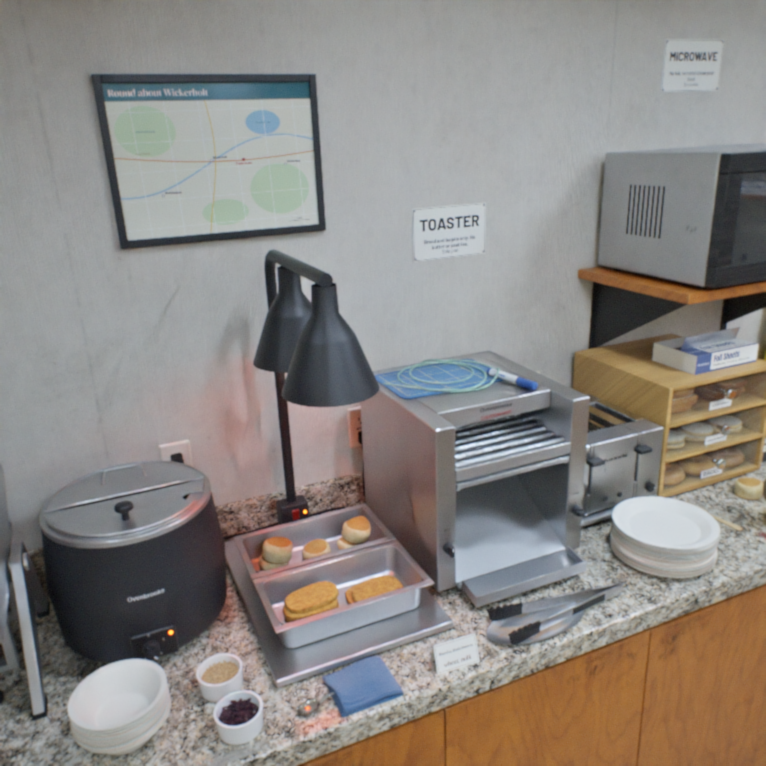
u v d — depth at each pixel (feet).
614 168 5.951
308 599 4.470
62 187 4.523
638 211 5.781
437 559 4.672
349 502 6.060
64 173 4.504
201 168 4.804
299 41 4.851
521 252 6.112
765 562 5.057
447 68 5.344
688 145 6.518
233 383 5.384
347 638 4.349
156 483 4.516
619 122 6.130
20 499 4.991
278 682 4.036
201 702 3.998
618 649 4.721
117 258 4.782
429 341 5.995
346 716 3.855
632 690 4.922
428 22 5.180
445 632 4.473
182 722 3.867
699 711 5.349
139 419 5.169
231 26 4.650
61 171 4.494
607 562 5.125
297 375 3.874
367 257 5.531
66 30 4.286
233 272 5.133
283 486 5.829
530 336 6.424
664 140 6.388
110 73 4.446
